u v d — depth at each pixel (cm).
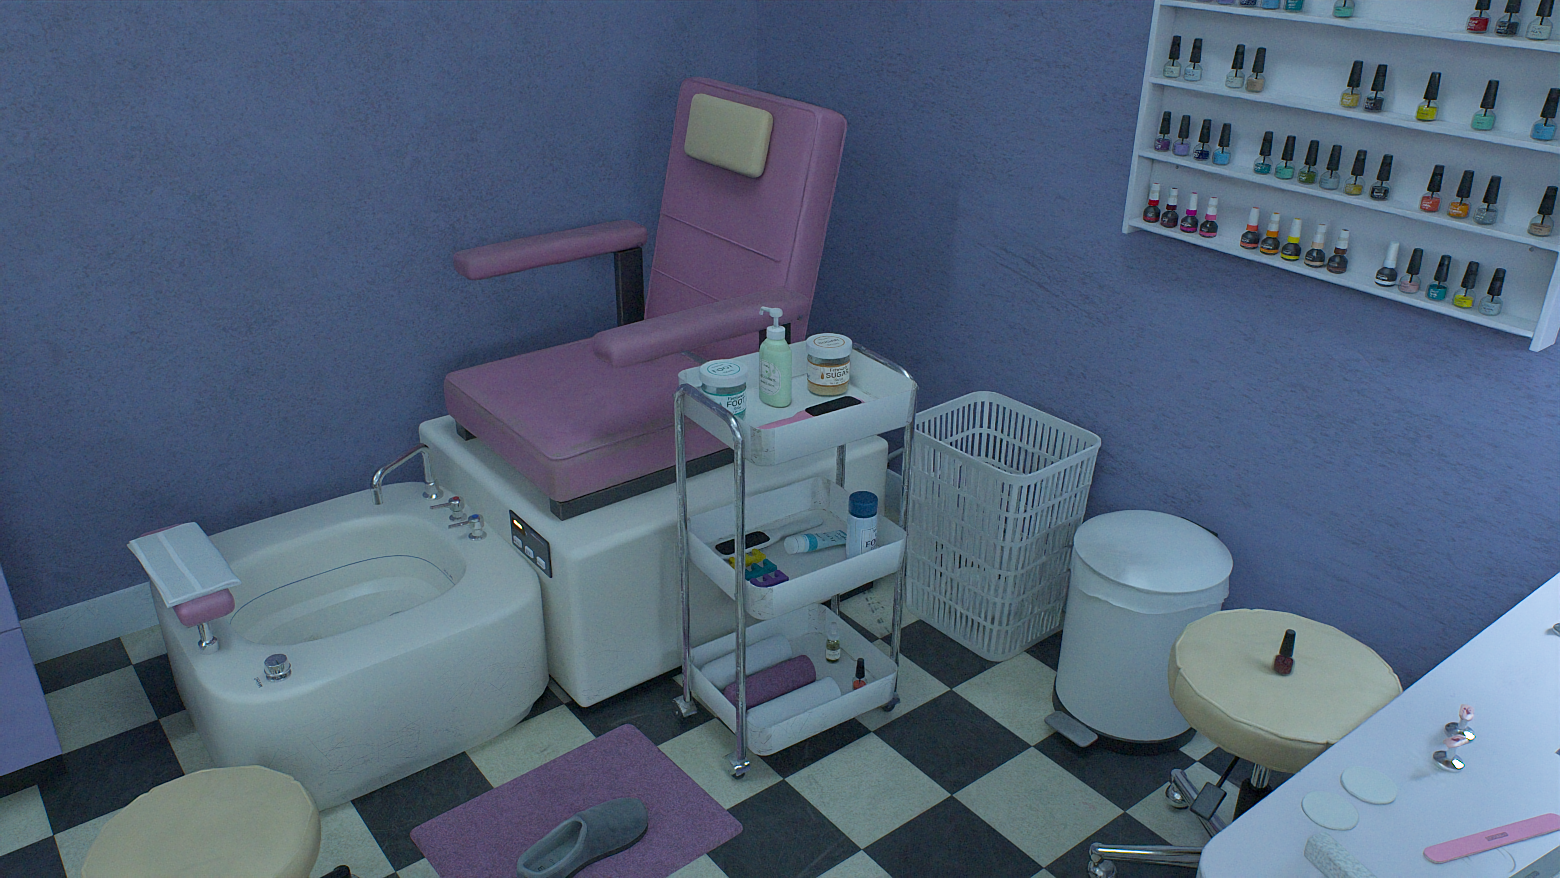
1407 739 136.3
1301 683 184.0
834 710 238.1
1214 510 250.4
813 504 254.2
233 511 285.5
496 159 294.6
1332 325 218.7
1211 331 239.3
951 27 272.1
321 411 290.1
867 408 211.1
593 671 248.2
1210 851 120.7
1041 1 250.5
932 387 310.1
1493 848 121.4
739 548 211.6
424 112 279.2
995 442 297.0
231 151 256.4
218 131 253.4
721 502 254.2
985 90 269.1
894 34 286.9
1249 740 176.6
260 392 279.2
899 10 283.5
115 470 265.4
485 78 285.4
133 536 273.0
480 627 232.0
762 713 233.6
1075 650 245.6
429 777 237.3
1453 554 212.2
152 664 268.7
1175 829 227.0
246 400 277.8
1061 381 274.4
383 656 221.8
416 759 234.4
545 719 253.4
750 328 242.9
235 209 261.1
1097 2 239.8
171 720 251.7
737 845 222.0
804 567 234.0
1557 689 144.8
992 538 258.5
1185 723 245.2
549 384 267.5
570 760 241.0
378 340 292.6
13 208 235.5
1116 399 263.1
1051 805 232.3
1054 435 274.9
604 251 289.7
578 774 237.4
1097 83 245.0
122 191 246.3
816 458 271.4
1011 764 242.6
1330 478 227.3
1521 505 200.7
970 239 285.2
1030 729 252.3
